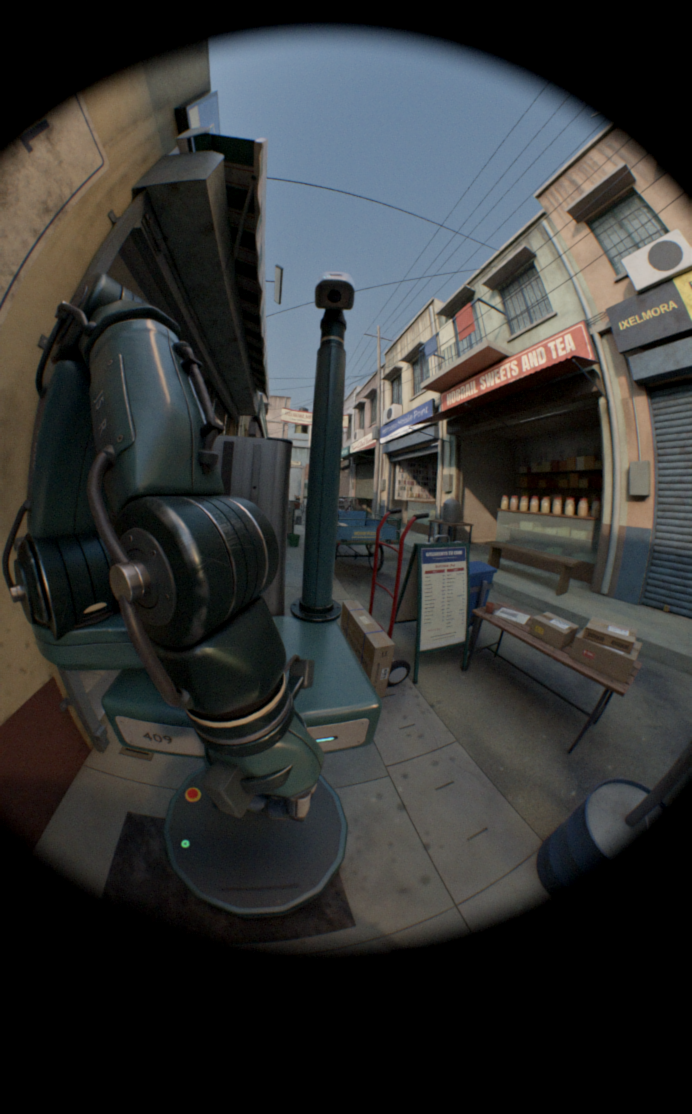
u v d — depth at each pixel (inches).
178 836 7.33
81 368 4.59
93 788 10.36
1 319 8.45
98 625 5.39
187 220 25.13
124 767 16.16
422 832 12.10
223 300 50.74
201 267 38.10
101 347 3.60
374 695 7.46
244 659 3.22
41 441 4.19
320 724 6.42
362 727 6.74
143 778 15.81
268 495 13.94
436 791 18.31
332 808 13.76
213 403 108.17
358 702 7.09
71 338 3.87
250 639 3.60
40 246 8.42
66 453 4.95
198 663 2.79
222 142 16.81
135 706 5.08
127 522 3.00
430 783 19.99
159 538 2.78
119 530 3.07
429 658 55.24
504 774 17.67
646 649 26.66
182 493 3.93
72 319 3.78
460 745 26.27
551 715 25.74
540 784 13.13
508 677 41.49
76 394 4.67
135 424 3.33
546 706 28.56
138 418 3.38
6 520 13.64
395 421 273.58
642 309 32.44
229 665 3.02
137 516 2.92
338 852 8.37
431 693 41.69
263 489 13.87
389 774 22.92
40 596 3.87
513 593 87.40
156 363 3.89
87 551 5.78
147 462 3.27
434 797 17.34
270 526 4.86
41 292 11.84
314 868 6.58
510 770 17.97
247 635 3.63
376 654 40.93
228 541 3.42
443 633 49.86
